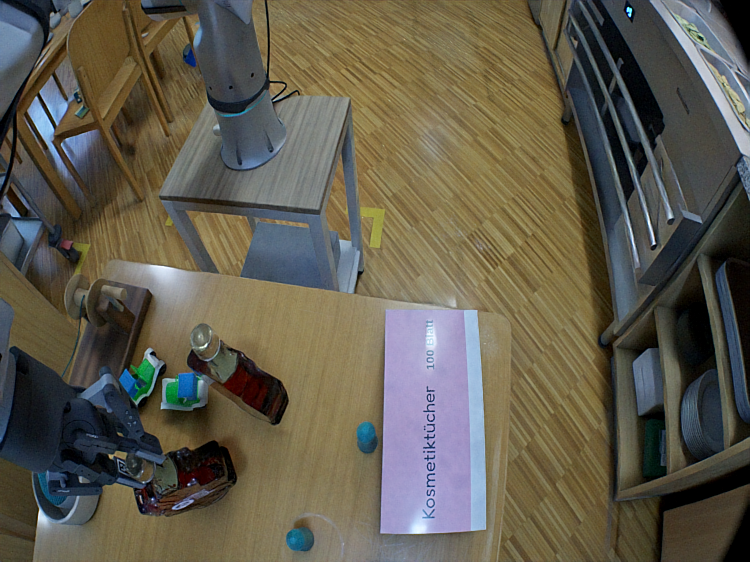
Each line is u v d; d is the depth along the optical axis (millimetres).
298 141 834
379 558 407
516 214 1517
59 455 230
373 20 2262
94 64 1178
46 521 414
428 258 1453
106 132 1360
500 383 489
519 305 1343
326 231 823
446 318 477
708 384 688
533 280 1382
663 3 743
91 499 417
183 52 2213
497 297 1364
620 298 1124
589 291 1343
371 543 416
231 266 1498
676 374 793
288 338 539
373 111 1834
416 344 465
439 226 1512
